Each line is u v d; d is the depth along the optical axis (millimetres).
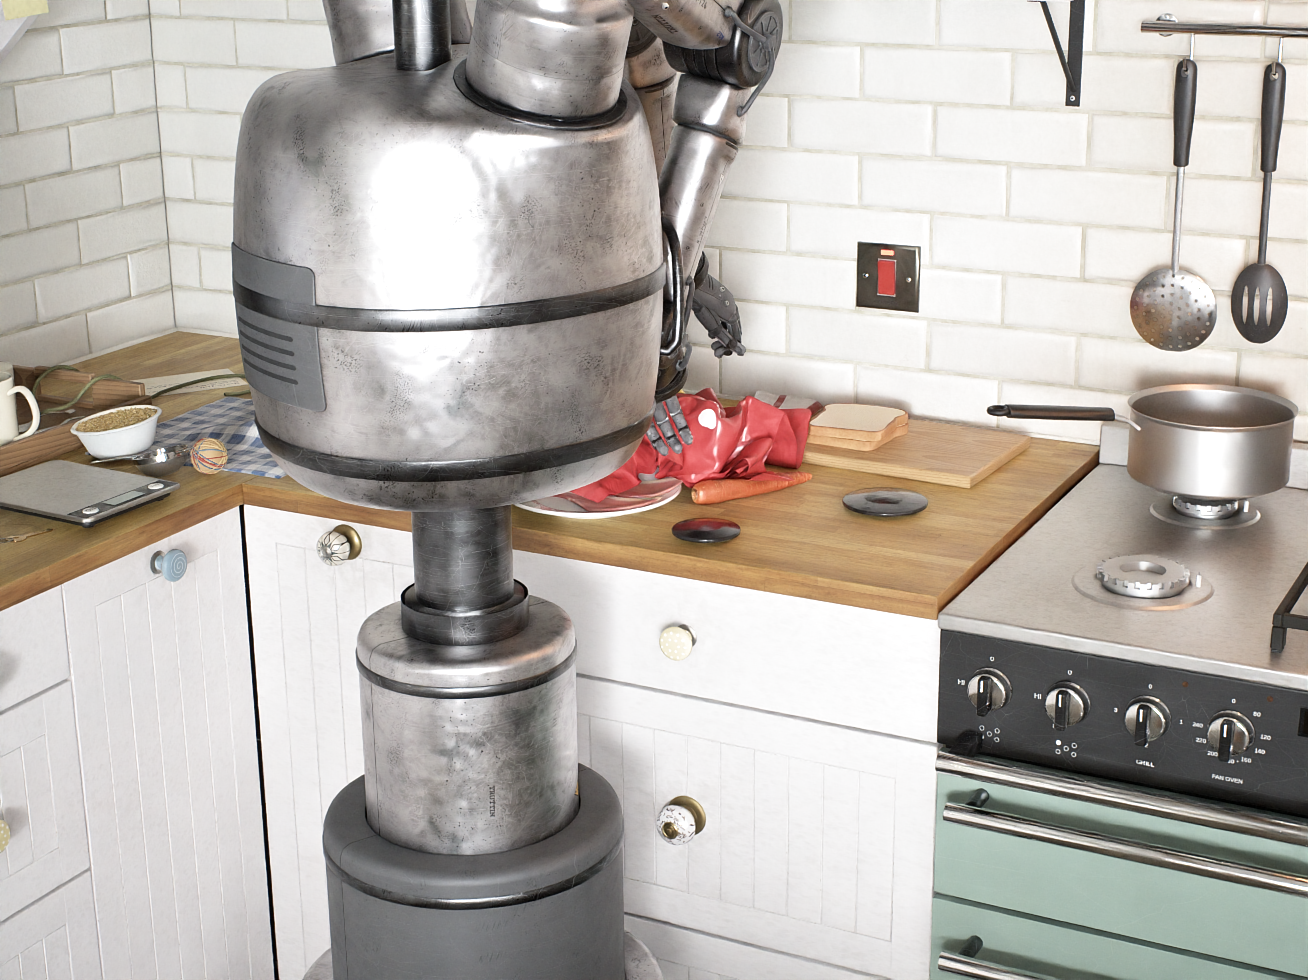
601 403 1880
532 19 1728
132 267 3168
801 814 2287
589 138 1781
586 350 1847
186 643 2483
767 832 2314
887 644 2178
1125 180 2516
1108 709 2043
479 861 2013
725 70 2003
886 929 2277
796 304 2771
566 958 2052
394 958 2030
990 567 2224
